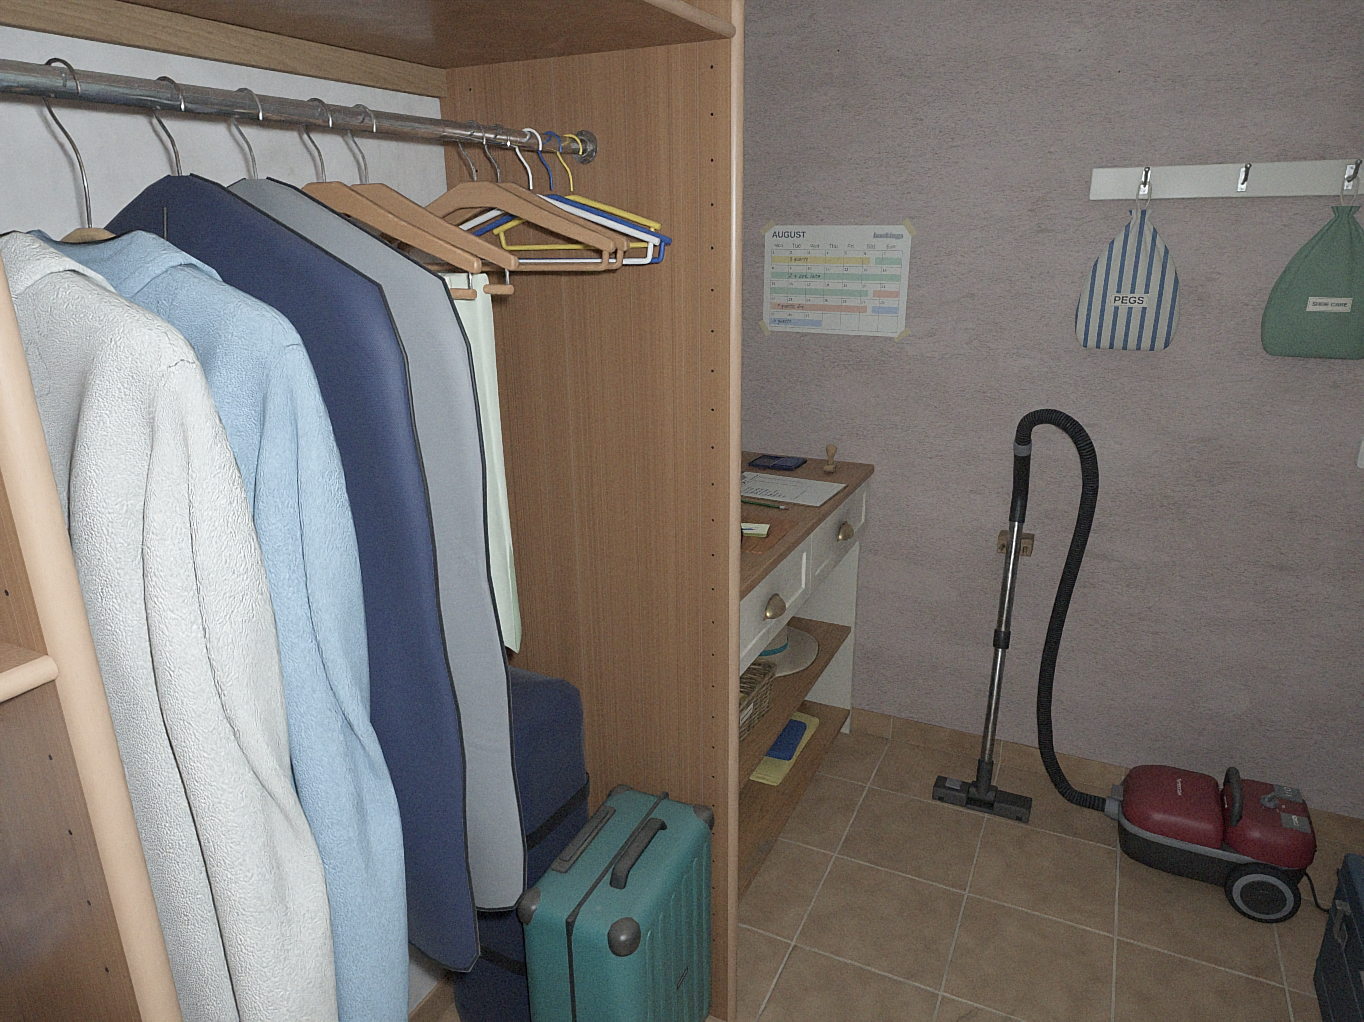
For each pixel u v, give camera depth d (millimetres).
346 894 830
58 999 760
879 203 2424
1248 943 2041
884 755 2776
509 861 1034
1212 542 2300
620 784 1765
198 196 824
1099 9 2087
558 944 1445
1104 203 2193
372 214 969
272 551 731
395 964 902
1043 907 2155
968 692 2711
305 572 756
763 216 2574
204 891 763
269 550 731
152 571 645
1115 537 2401
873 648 2809
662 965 1512
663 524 1581
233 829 711
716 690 1632
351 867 828
